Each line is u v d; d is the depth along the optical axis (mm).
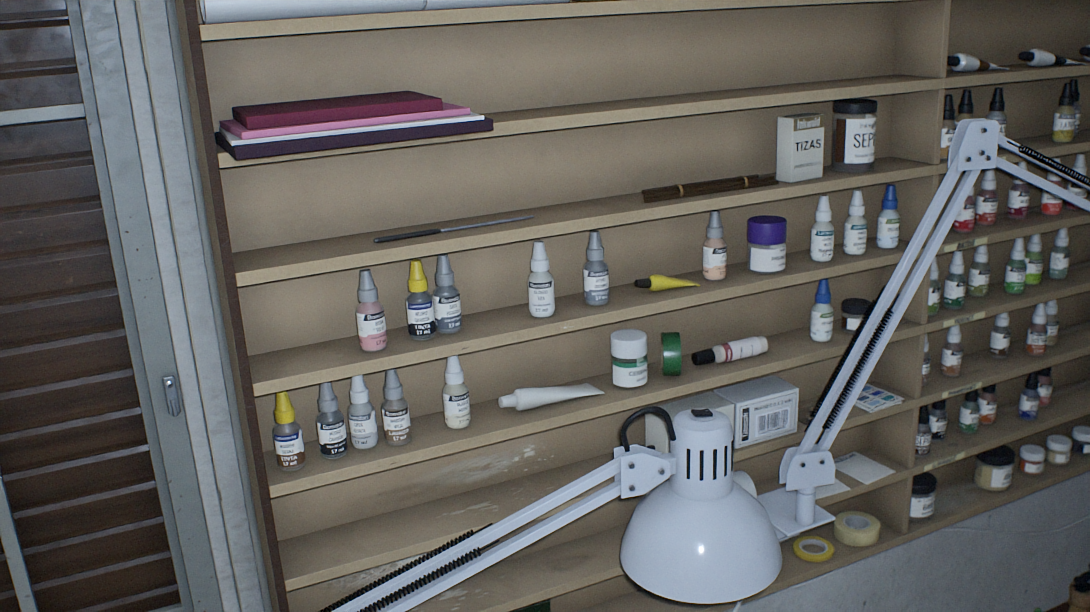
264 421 900
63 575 1089
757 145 1066
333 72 842
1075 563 1610
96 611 1116
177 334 1014
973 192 1169
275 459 891
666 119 1005
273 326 880
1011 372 1259
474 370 985
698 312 1092
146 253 977
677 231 1049
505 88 917
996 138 1000
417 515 975
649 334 1070
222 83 803
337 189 872
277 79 822
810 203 1122
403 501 989
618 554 1067
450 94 895
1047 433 1459
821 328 1109
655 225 1035
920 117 1100
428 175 907
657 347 1080
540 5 832
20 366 1009
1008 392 1387
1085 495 1565
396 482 980
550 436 1048
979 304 1220
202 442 1058
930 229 1022
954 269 1192
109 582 1114
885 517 1276
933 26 1058
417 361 872
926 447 1241
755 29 1024
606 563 1051
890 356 1215
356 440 898
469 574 879
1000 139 1007
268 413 900
